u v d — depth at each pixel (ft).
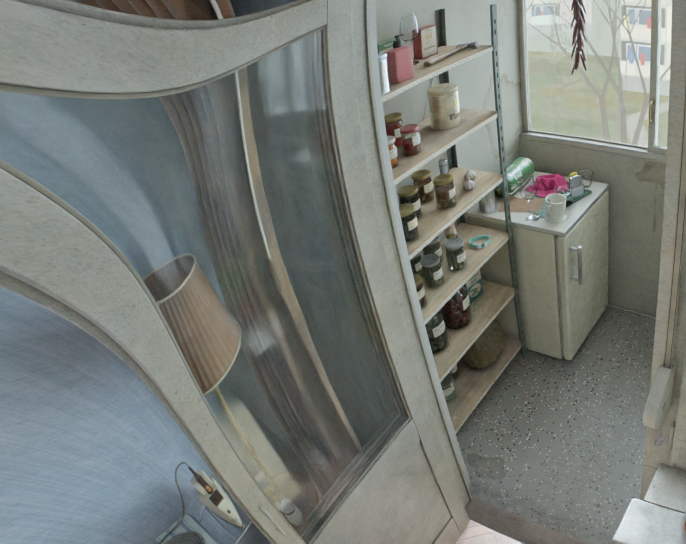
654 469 5.161
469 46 6.754
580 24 8.058
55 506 3.414
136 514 3.824
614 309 11.491
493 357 9.536
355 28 3.647
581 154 9.849
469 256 8.294
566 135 9.977
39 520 3.389
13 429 3.142
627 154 9.517
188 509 4.272
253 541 5.332
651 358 10.377
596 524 7.673
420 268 7.737
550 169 10.301
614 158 9.636
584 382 9.912
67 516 3.481
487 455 8.634
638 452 8.707
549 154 10.111
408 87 5.580
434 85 7.422
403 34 5.404
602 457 8.636
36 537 3.416
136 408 3.642
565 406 9.473
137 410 3.652
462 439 8.872
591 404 9.509
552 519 7.734
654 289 10.982
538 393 9.703
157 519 3.987
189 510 4.285
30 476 3.272
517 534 7.478
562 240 8.575
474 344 9.293
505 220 8.697
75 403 3.298
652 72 8.448
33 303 3.024
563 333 9.780
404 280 5.399
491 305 9.122
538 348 10.278
